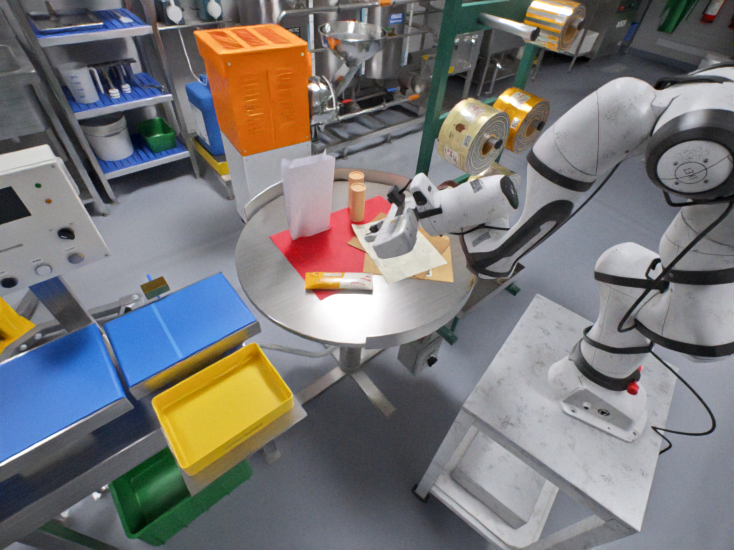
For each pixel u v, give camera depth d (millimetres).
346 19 2794
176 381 965
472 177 1800
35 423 755
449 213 735
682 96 467
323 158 1093
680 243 557
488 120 1337
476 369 1848
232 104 1679
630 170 3345
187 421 864
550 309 1091
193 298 1004
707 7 5137
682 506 1473
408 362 1202
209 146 2570
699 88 454
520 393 900
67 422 761
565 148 558
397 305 1072
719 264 532
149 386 852
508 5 1304
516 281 2289
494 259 733
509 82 4754
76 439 784
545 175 596
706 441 1661
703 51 5333
